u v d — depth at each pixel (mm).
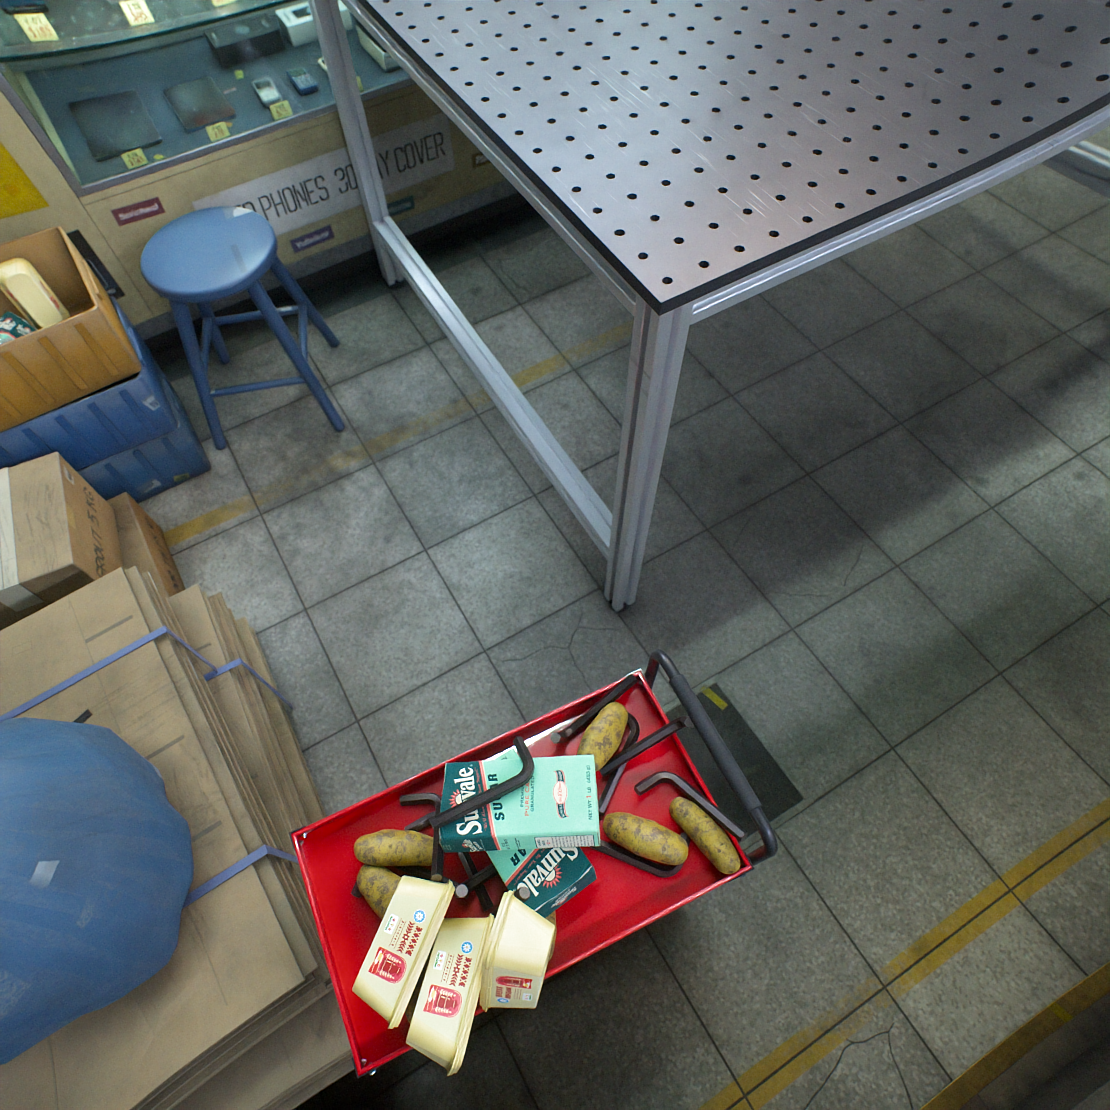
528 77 1023
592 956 1235
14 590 1235
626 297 870
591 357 1929
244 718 1194
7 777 680
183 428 1656
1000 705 1422
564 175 905
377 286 2097
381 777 1398
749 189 878
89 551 1334
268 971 853
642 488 1137
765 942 1235
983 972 1201
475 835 754
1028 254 2063
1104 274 2007
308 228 1912
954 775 1359
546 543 1647
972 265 2051
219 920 882
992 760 1370
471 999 684
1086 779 1347
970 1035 1161
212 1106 937
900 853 1296
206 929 877
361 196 1862
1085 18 1003
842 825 1324
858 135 926
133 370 1477
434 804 860
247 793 1013
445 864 839
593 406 1844
